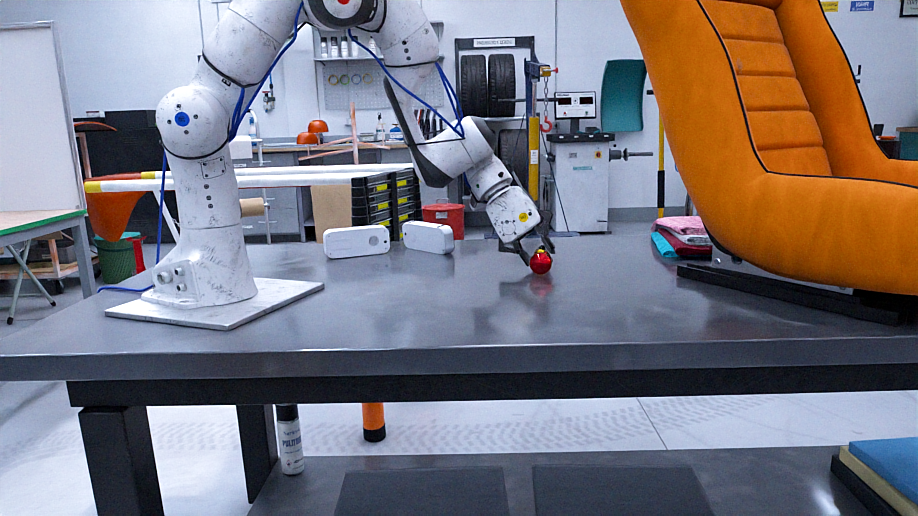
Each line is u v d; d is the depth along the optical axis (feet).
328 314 3.704
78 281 15.645
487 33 20.363
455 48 20.353
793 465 5.749
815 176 3.353
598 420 7.720
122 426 3.481
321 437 7.515
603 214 19.419
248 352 3.150
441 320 3.530
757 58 4.335
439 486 5.585
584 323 3.403
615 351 3.110
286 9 3.612
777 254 3.471
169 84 20.931
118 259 15.106
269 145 19.375
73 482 6.679
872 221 3.019
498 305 3.777
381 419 7.352
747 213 3.585
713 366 3.119
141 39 20.603
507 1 20.120
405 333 3.334
